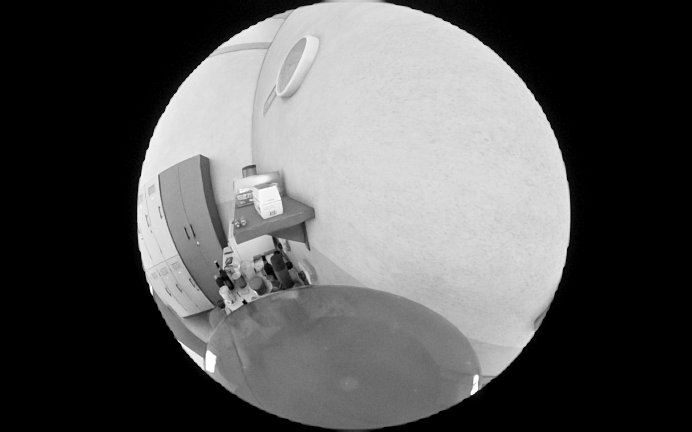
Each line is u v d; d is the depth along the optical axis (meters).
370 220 0.256
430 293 0.197
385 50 0.106
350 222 0.299
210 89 0.443
